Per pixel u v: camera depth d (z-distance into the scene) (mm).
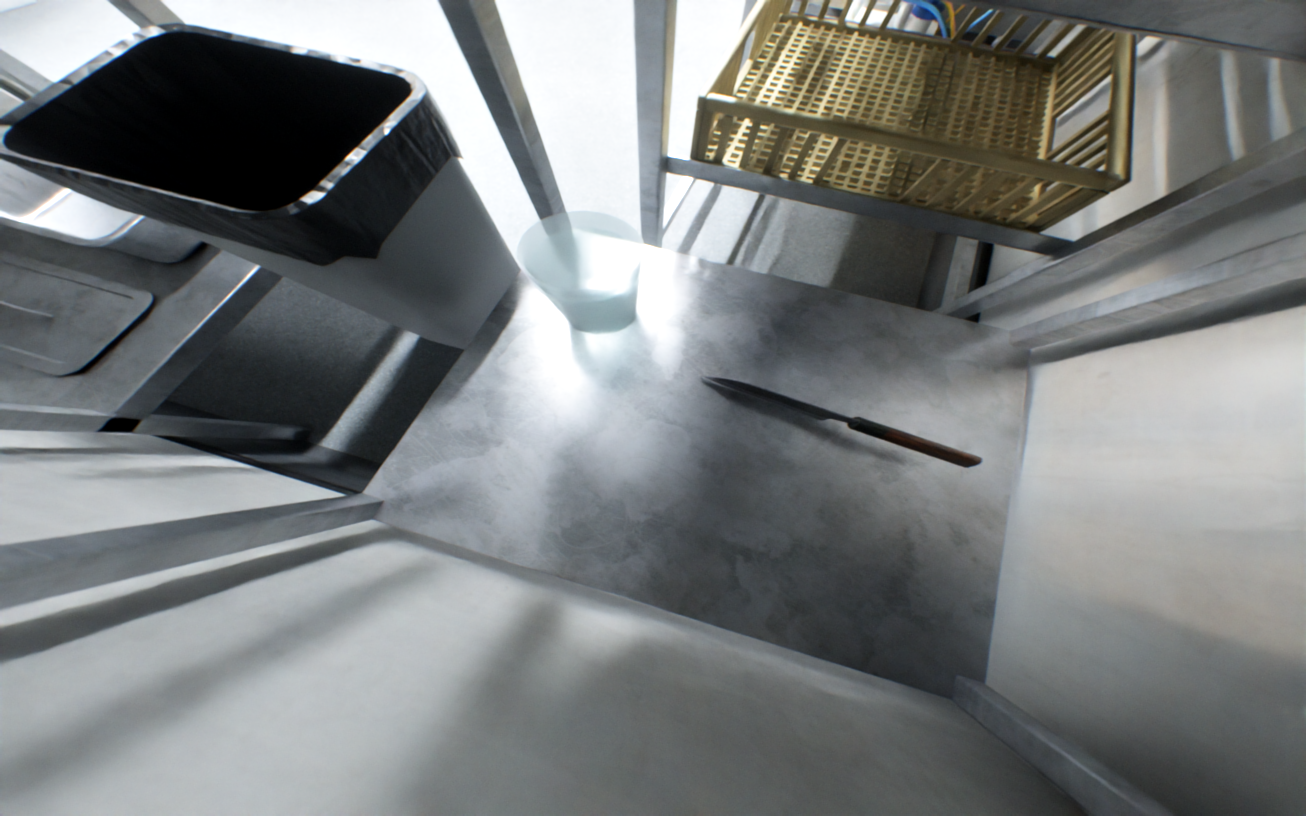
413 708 178
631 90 872
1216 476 252
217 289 416
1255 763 194
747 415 375
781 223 745
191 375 619
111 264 426
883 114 465
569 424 370
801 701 277
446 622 253
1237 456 247
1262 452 238
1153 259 354
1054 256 400
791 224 744
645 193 462
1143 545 271
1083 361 373
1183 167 366
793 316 415
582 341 401
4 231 439
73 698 141
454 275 380
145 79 282
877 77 483
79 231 439
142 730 137
